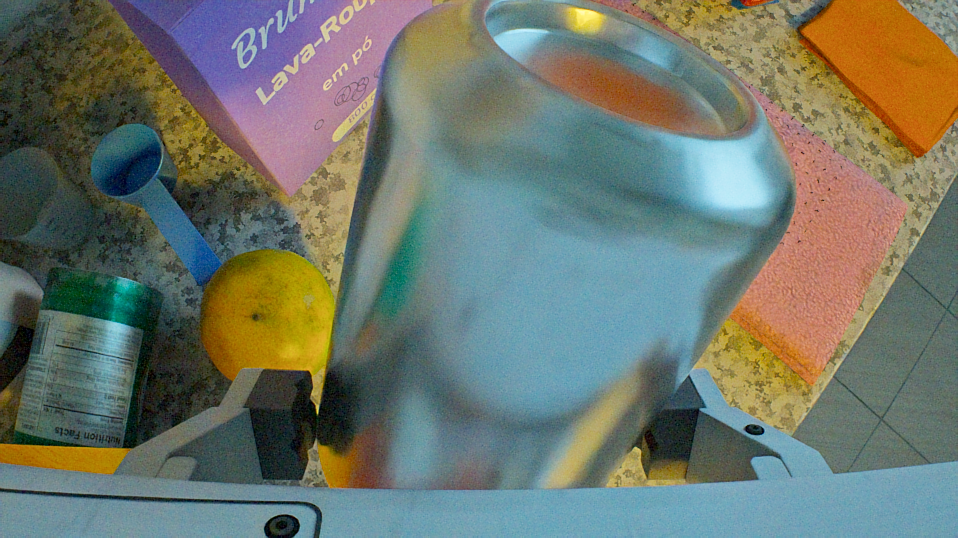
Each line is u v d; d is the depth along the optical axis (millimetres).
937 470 92
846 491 89
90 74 445
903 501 86
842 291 407
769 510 86
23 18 386
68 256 416
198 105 368
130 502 84
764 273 410
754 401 399
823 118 453
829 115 454
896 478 91
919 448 1239
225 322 344
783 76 461
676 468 131
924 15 482
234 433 120
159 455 105
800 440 1244
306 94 365
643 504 88
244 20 281
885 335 1303
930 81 449
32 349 336
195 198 429
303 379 133
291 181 416
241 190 431
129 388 351
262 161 373
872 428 1251
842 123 452
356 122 439
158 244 420
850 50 456
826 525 83
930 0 487
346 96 405
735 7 475
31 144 439
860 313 415
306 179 431
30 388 326
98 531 78
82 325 335
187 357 400
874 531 81
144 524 81
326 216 427
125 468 102
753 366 405
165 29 247
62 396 323
